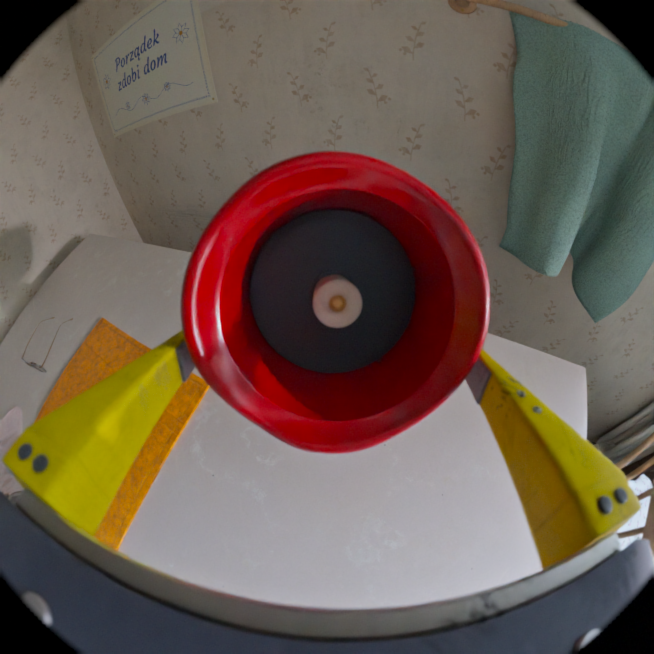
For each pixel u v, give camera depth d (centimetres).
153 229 107.4
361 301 12.5
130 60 41.0
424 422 29.2
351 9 25.9
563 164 25.6
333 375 13.1
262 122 52.7
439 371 9.0
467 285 8.0
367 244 11.8
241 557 21.5
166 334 39.7
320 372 13.3
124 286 48.4
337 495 25.4
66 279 55.2
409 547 21.3
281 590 19.2
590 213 30.9
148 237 114.8
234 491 26.0
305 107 46.7
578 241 38.6
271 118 51.2
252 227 8.0
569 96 18.3
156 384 6.8
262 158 61.1
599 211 31.0
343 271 11.8
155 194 87.9
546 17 10.6
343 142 50.6
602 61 9.7
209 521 23.8
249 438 29.7
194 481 26.6
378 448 28.1
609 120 16.7
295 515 24.4
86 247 63.9
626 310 41.4
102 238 64.8
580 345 57.1
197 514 24.3
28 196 54.6
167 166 74.1
